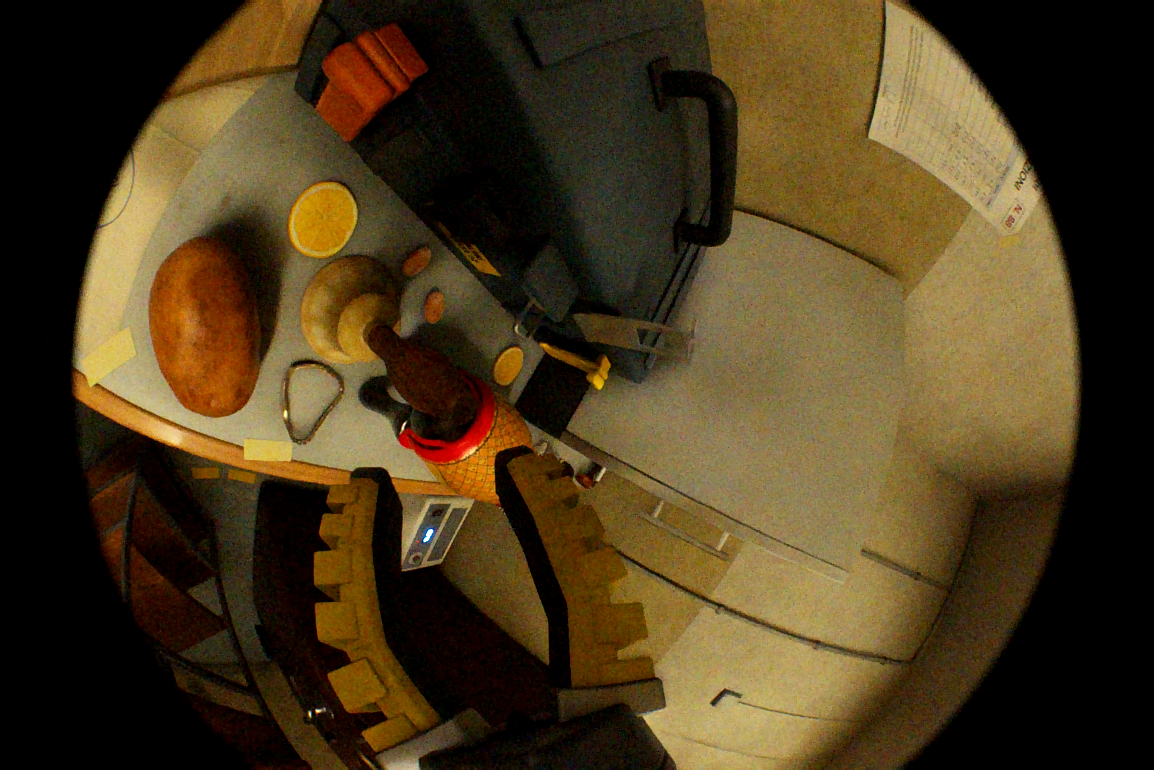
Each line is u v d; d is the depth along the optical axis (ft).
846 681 1.036
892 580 1.384
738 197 1.264
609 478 3.037
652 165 0.444
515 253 0.543
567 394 1.223
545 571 0.196
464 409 0.322
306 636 1.035
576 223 0.369
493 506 3.345
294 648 1.031
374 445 0.737
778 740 0.958
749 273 1.130
